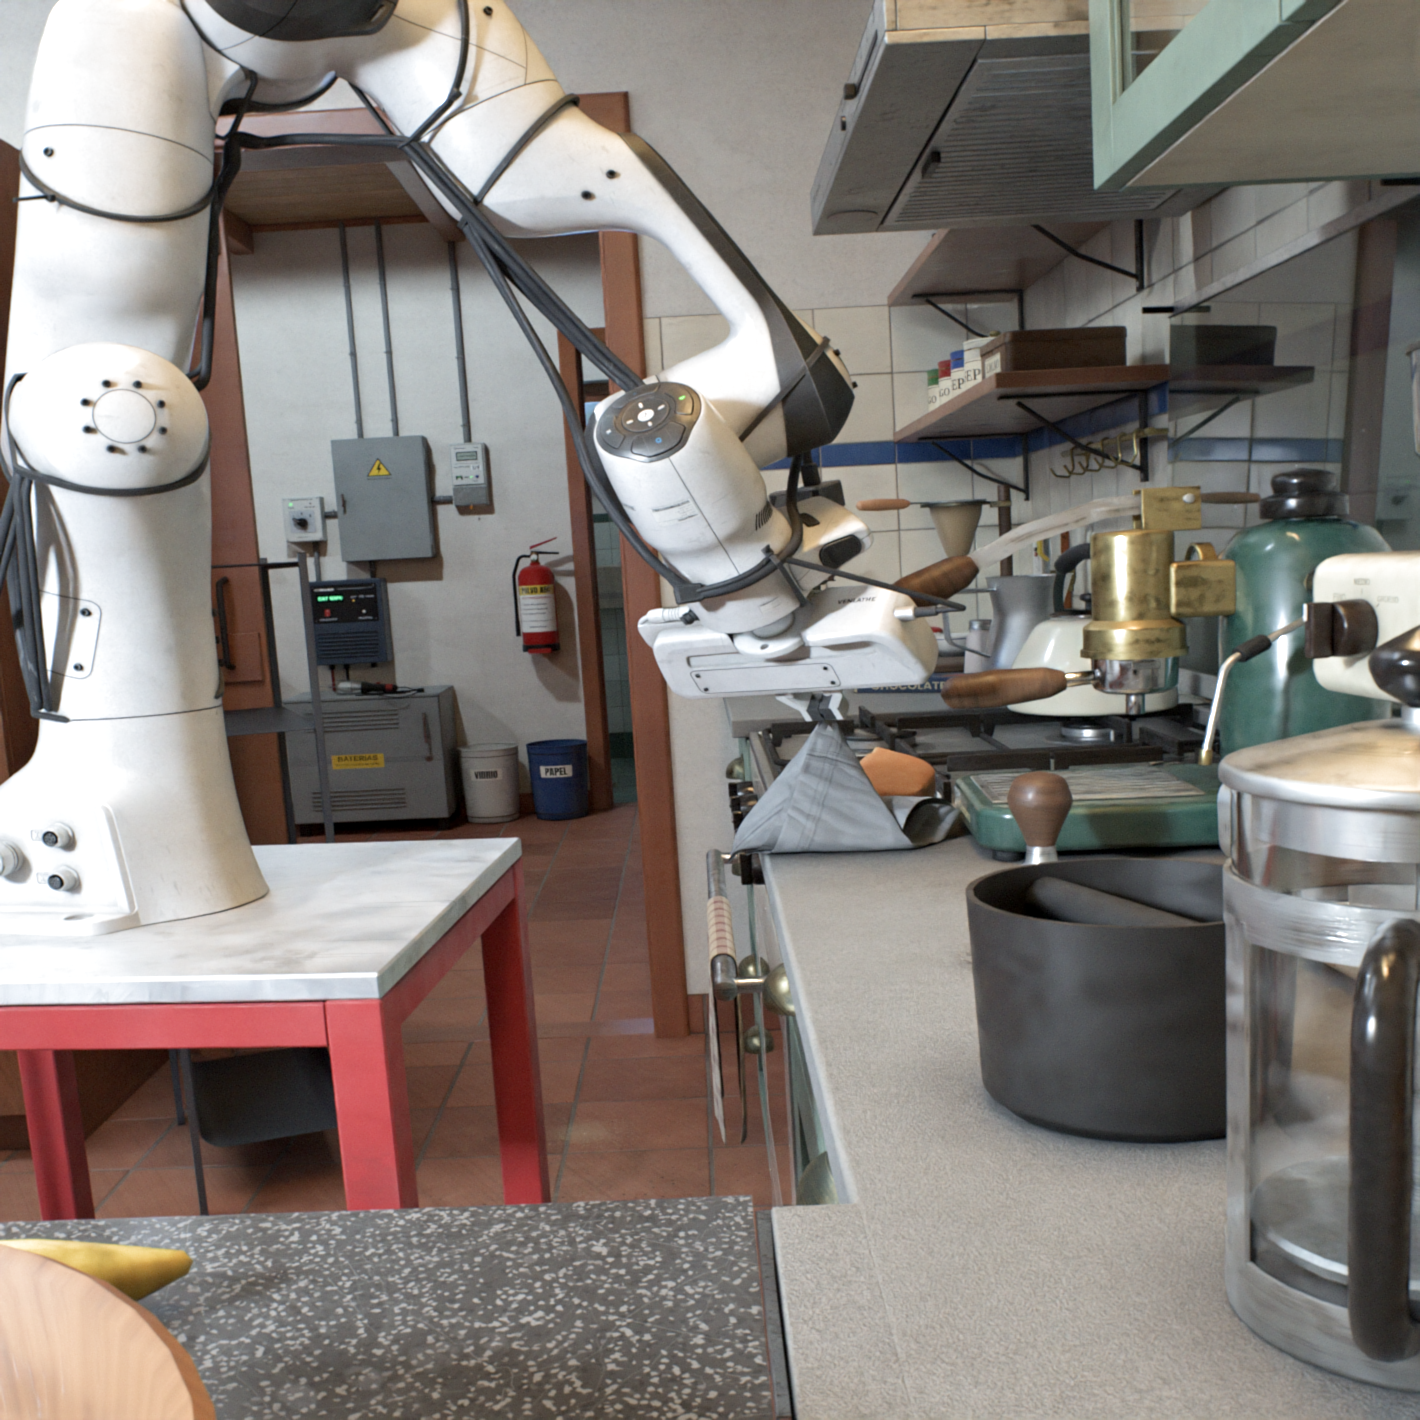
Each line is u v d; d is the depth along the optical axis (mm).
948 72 1318
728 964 1473
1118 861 658
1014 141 1554
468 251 6069
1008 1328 435
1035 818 971
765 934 1738
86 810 922
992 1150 564
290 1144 2787
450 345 6124
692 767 3226
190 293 952
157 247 910
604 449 946
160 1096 3075
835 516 1042
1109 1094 557
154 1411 278
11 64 3036
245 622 3383
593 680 6298
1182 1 1171
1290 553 1060
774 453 1036
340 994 794
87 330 950
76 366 838
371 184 5508
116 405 836
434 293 6095
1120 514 1109
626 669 7910
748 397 1005
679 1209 527
